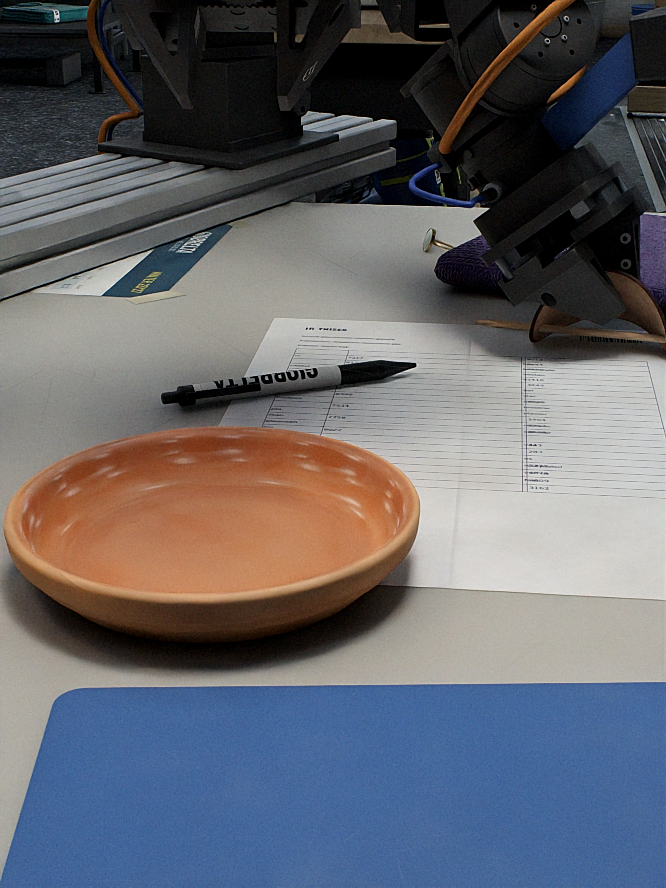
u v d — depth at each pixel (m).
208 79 1.103
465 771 0.443
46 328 0.860
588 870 0.400
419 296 0.923
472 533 0.603
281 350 0.822
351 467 0.612
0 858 0.409
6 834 0.419
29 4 6.716
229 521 0.589
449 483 0.650
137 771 0.442
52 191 1.022
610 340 0.840
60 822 0.419
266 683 0.495
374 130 1.255
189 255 1.013
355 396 0.753
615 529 0.607
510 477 0.657
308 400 0.748
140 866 0.401
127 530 0.584
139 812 0.423
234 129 1.113
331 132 1.242
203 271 0.976
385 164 1.283
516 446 0.691
